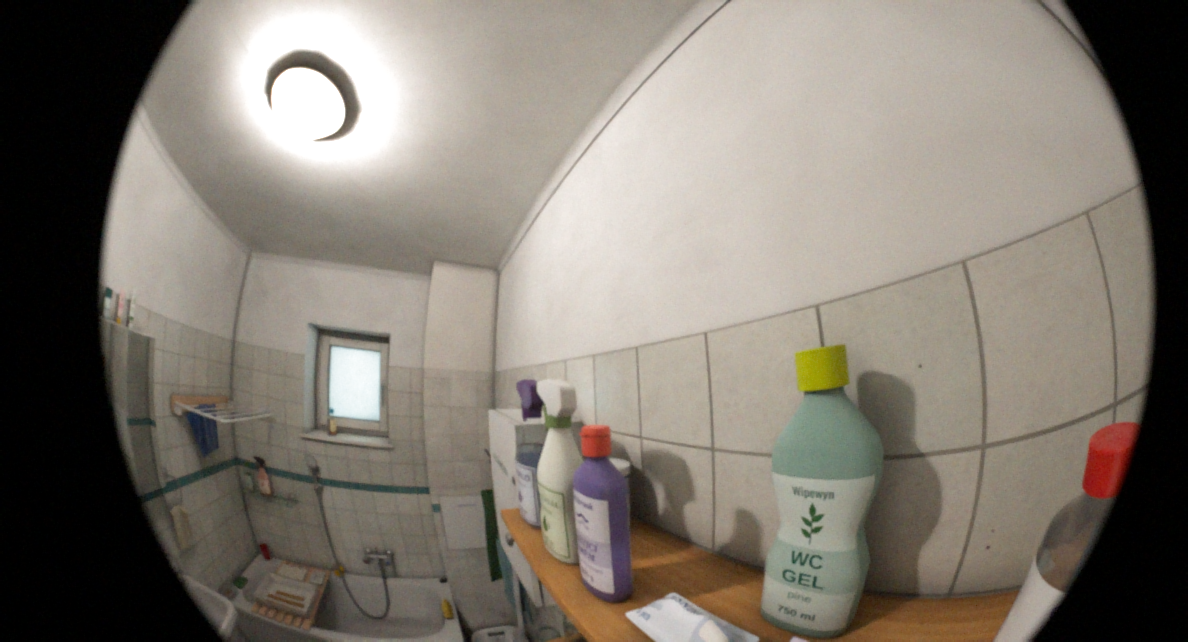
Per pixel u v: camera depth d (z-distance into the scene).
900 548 0.130
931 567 0.095
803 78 0.270
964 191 0.136
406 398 1.469
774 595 0.153
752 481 0.284
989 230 0.119
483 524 1.267
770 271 0.312
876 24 0.171
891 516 0.151
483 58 0.487
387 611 0.783
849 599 0.107
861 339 0.217
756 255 0.329
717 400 0.347
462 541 1.164
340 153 0.614
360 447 1.205
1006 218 0.103
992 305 0.116
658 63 0.535
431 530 1.284
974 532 0.076
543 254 0.996
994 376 0.107
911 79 0.158
